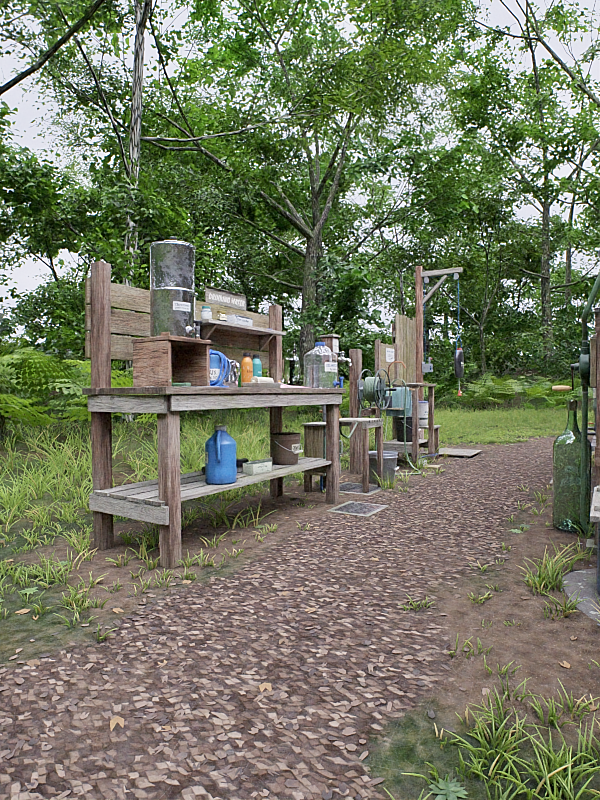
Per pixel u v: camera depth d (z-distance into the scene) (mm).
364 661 1398
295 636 1549
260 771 971
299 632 1576
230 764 990
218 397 2390
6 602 1777
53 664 1366
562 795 885
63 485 3751
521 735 1044
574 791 893
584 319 2272
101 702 1195
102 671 1337
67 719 1125
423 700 1208
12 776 936
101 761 990
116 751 1022
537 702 1181
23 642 1487
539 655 1404
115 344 2562
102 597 1846
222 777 953
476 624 1611
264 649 1467
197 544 2519
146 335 2734
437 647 1465
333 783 939
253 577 2058
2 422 5928
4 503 3234
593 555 2266
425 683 1282
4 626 1587
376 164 16700
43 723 1107
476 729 1057
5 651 1429
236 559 2290
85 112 28989
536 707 1161
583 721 1099
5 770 952
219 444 2518
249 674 1331
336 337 4062
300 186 25015
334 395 3374
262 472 2932
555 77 37631
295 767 983
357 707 1185
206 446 2584
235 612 1723
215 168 17471
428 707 1179
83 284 7344
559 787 906
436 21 13208
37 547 2444
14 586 1931
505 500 3480
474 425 10925
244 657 1420
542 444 7179
